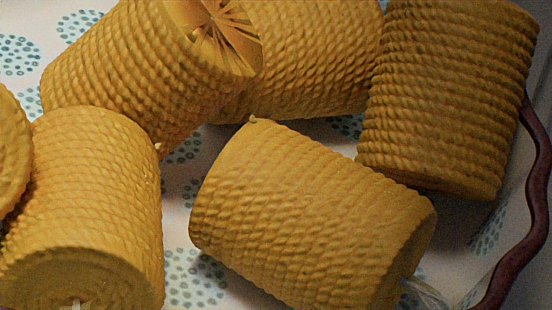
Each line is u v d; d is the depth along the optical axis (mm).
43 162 410
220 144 495
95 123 420
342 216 400
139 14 429
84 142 411
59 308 395
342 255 396
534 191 430
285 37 471
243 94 473
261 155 416
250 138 422
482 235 453
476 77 436
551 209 498
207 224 421
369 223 397
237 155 418
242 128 425
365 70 479
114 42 436
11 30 537
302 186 407
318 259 400
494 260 440
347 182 407
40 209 392
